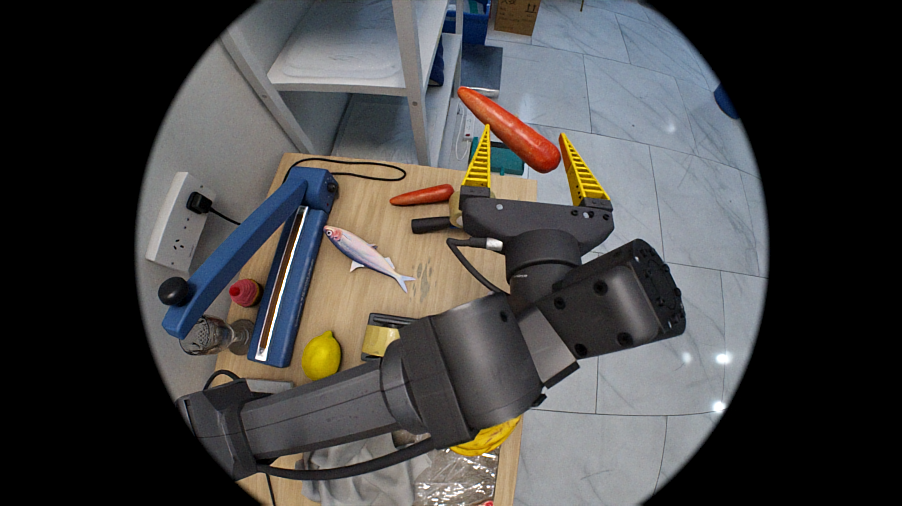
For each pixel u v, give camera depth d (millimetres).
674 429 1164
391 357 145
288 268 576
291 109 752
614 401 1215
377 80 585
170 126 394
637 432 1169
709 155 1657
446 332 132
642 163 1615
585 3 2152
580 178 279
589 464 1131
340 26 623
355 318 598
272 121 683
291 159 720
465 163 1591
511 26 1912
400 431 531
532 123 1687
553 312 147
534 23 1855
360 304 607
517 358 131
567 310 140
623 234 1470
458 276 628
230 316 593
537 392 131
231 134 556
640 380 1242
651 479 1091
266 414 165
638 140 1669
